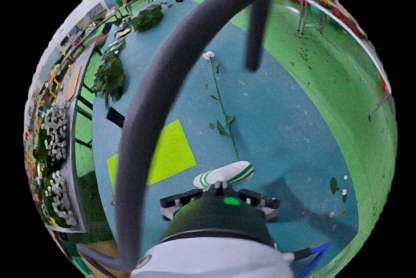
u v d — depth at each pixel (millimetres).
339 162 462
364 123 1136
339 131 1206
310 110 557
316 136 519
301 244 392
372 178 893
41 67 2041
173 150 602
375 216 586
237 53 720
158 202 544
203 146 588
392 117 860
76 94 923
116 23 1242
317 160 489
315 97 1375
